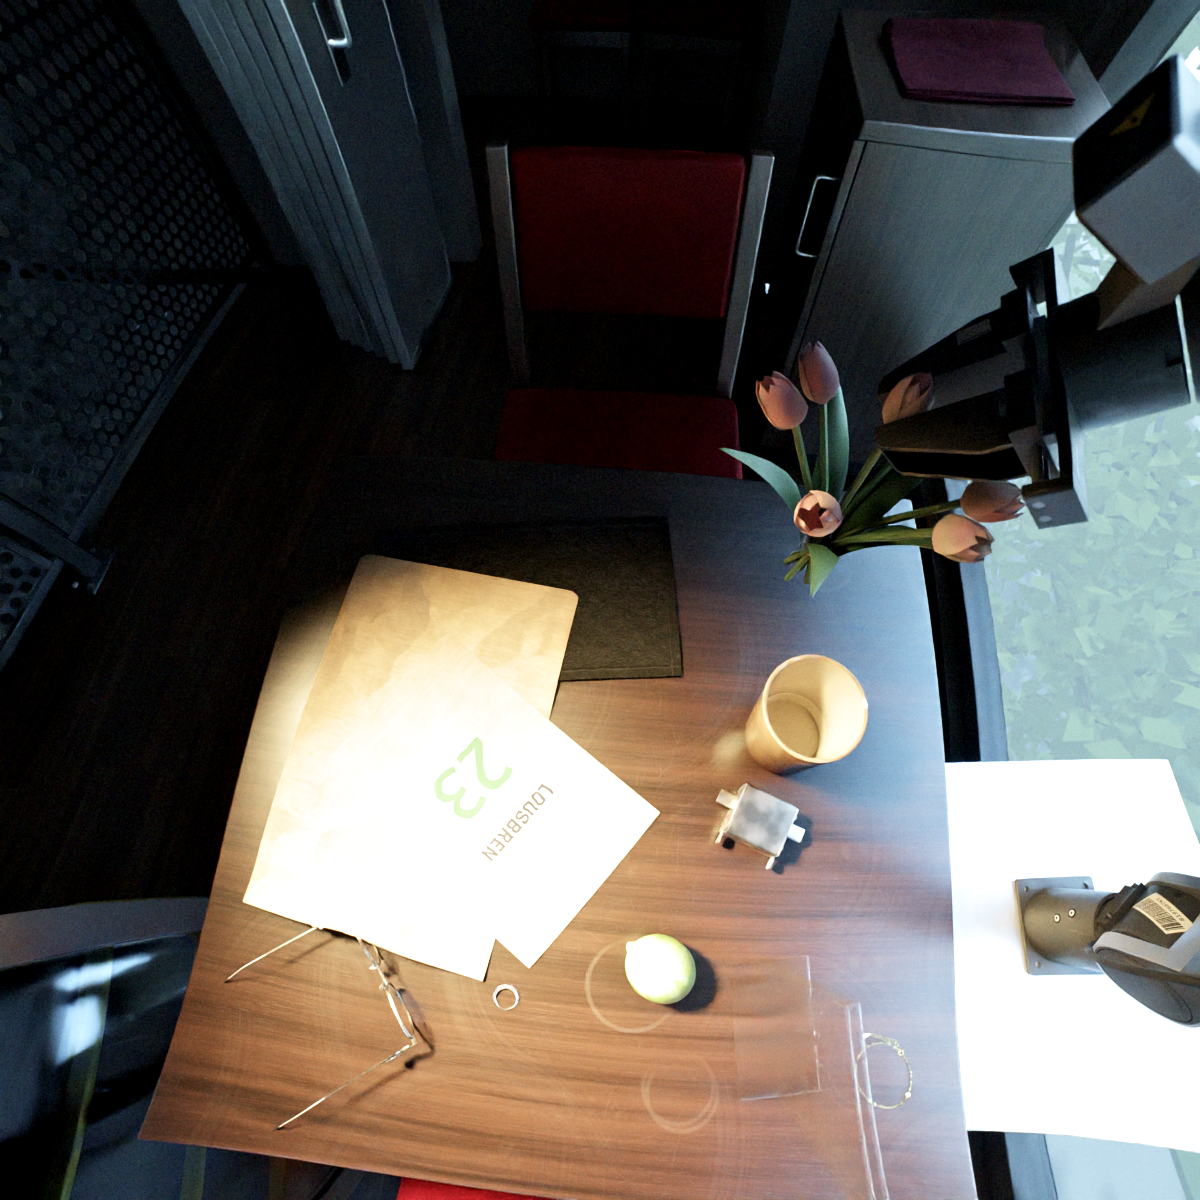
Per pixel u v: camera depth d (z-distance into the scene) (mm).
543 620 575
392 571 596
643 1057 425
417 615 577
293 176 1216
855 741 431
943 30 855
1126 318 184
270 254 1941
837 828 499
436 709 540
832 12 1187
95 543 1492
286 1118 401
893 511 635
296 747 525
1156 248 156
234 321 1878
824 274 1010
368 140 1187
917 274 966
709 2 1996
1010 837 530
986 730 1133
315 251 1439
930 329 1070
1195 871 512
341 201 1222
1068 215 819
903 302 1028
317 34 967
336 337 1811
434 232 1656
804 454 349
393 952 437
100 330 1360
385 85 1210
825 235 938
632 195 762
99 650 1354
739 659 564
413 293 1608
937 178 806
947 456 268
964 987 475
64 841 1158
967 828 536
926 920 463
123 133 1350
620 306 921
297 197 1291
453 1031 431
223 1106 403
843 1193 382
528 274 878
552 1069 420
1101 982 473
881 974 447
